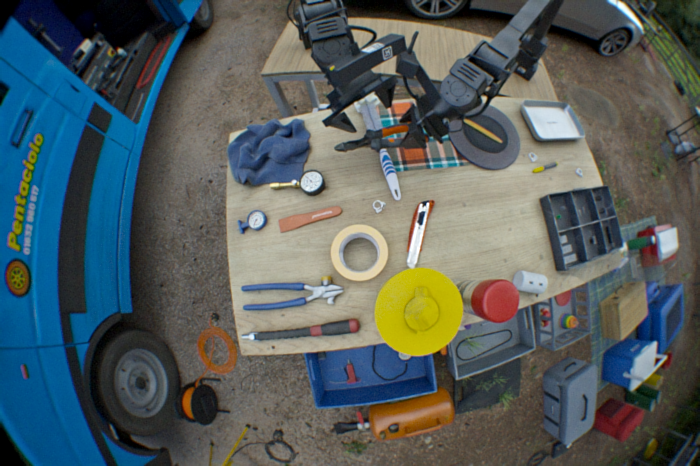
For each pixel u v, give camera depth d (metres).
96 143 0.743
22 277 0.267
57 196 0.508
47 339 0.330
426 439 1.100
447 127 0.389
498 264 0.511
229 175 0.572
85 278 0.654
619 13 0.972
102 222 0.817
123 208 0.990
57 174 0.499
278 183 0.541
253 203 0.554
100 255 0.780
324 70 0.369
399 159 0.566
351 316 0.498
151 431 0.718
